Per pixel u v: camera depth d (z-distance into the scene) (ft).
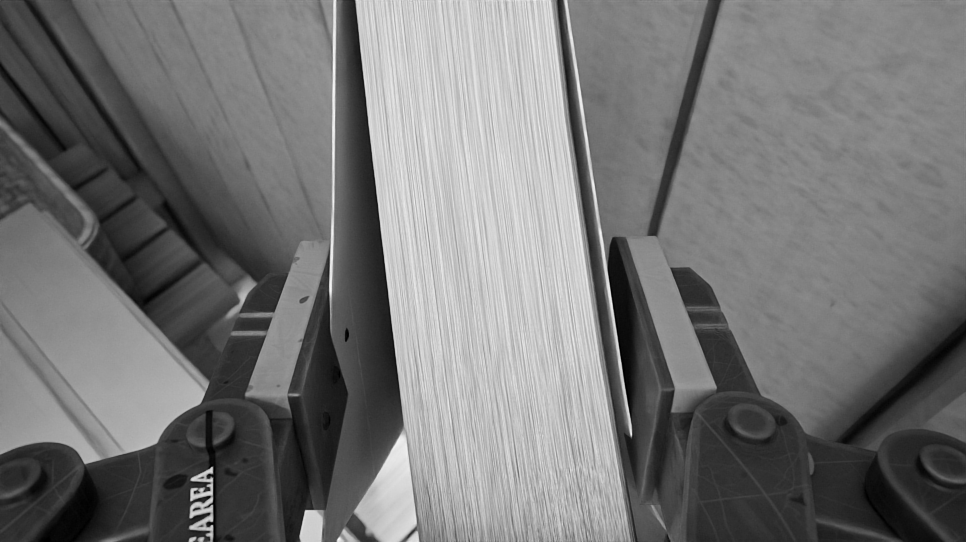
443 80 0.333
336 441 0.347
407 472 3.646
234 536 0.224
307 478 0.308
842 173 0.690
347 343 0.372
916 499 0.233
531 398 0.337
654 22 0.736
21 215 1.580
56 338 1.408
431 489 0.338
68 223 2.669
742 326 0.966
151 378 1.354
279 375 0.288
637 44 0.773
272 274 0.367
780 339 0.925
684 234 0.927
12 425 1.313
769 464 0.245
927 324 0.735
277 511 0.231
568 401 0.338
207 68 1.969
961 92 0.561
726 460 0.247
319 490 0.313
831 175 0.701
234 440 0.256
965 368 0.621
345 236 0.361
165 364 1.369
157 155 3.368
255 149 2.152
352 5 0.371
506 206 0.335
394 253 0.335
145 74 2.561
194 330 2.492
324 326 0.323
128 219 2.725
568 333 0.336
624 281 0.349
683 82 0.767
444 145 0.334
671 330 0.309
